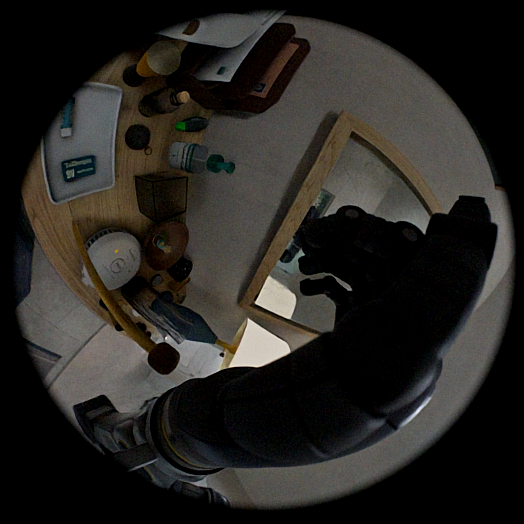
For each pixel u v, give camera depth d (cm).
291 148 17.9
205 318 64.1
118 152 6.9
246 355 26.9
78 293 7.2
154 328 35.7
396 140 9.4
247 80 7.4
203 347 184.6
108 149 5.1
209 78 5.4
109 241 10.9
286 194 23.0
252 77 7.0
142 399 104.7
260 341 32.1
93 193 6.6
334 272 7.1
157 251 26.2
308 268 7.3
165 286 36.3
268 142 18.2
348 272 6.4
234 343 47.6
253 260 33.4
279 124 15.6
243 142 19.0
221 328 64.7
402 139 8.6
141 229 19.1
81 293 7.8
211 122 17.0
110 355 52.6
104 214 9.8
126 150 7.8
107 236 10.5
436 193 9.8
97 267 9.5
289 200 23.4
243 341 29.3
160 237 25.4
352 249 5.4
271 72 7.0
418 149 7.7
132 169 10.8
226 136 18.7
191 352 167.0
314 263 7.3
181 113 10.7
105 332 50.8
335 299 7.5
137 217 16.9
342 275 6.7
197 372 144.0
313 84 8.5
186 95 5.2
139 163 11.3
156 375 140.9
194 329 32.7
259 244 30.5
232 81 7.6
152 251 24.2
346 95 8.0
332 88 8.0
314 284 7.8
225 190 25.6
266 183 22.8
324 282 7.8
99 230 9.9
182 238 31.9
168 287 37.4
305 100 11.3
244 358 26.2
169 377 112.3
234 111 15.1
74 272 6.4
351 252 5.5
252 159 20.7
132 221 16.1
